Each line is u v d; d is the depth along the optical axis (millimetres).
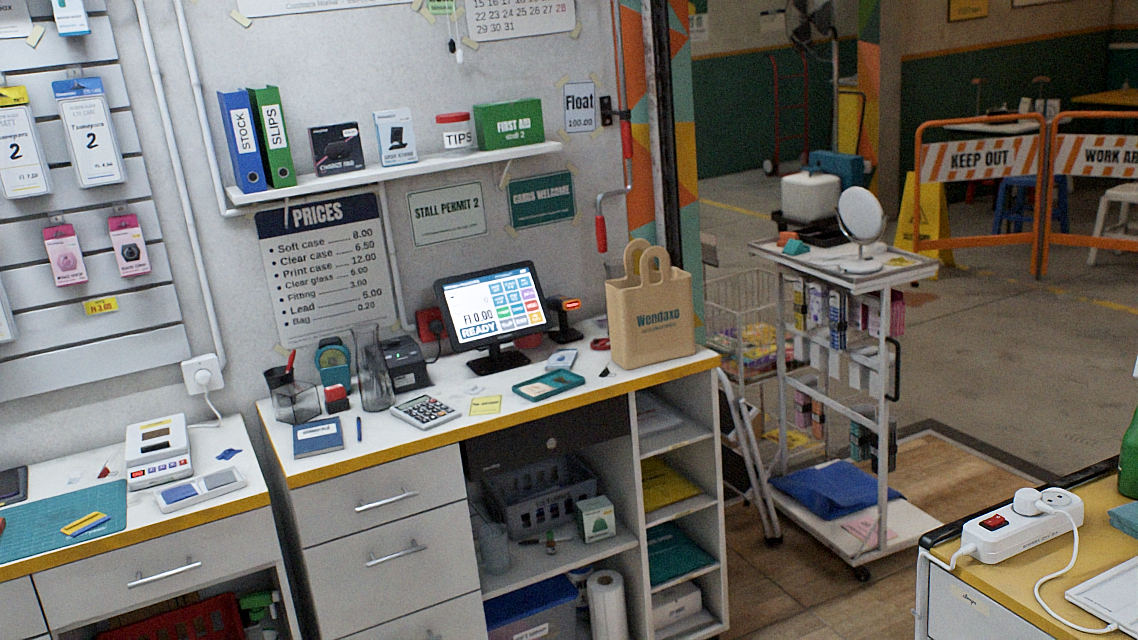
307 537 1998
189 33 2083
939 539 1259
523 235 2558
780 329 3163
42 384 2119
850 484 3257
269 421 2226
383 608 2122
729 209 7917
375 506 2000
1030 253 5937
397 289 2424
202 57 2107
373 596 2103
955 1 6838
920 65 6865
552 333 2586
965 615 1221
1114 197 5401
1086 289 5211
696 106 9023
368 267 2392
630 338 2283
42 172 1961
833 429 3906
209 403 2253
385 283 2422
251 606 2056
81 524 1859
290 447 2075
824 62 9534
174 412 2280
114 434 2233
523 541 2447
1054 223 6538
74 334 2121
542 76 2464
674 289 2294
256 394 2355
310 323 2364
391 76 2297
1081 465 3442
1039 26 7277
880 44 6585
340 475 2000
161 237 2148
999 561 1208
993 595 1168
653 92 2575
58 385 2134
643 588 2470
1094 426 3712
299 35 2182
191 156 2149
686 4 2590
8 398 2097
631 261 2332
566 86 2500
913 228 5426
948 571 1237
